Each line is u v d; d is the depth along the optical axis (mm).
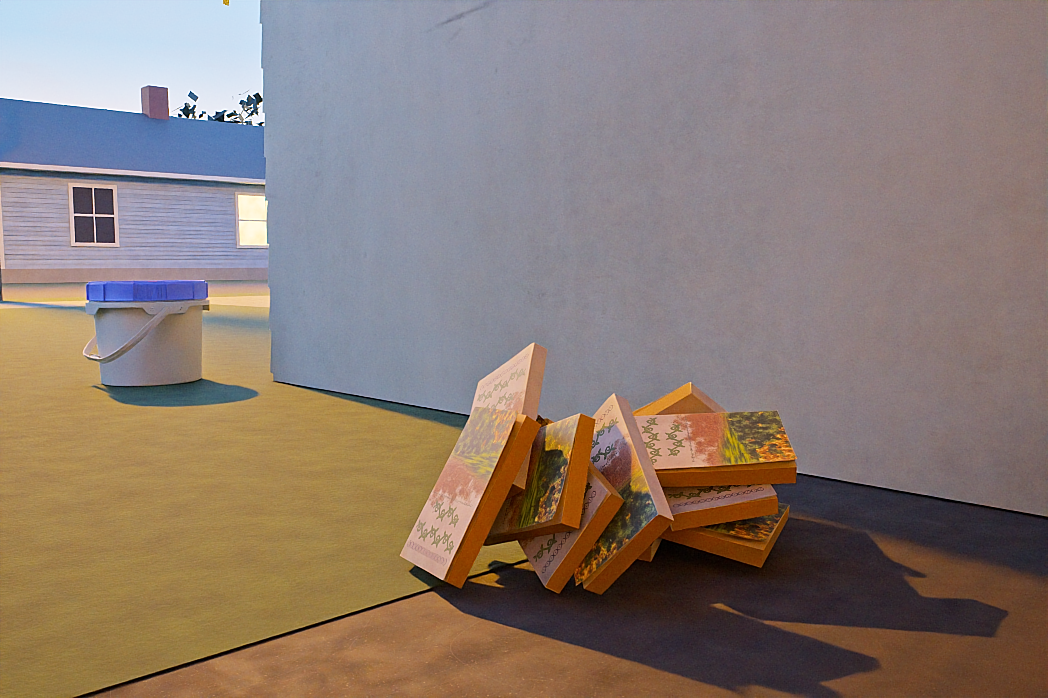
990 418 1128
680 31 1425
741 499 896
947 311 1157
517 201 1720
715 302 1411
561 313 1655
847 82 1233
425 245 1936
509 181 1733
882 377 1225
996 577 889
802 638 746
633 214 1518
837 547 986
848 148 1238
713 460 914
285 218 2359
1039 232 1074
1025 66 1073
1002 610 804
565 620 787
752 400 1375
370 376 2121
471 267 1831
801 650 723
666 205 1467
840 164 1248
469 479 888
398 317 2024
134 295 2323
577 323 1628
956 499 1164
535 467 885
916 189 1175
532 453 903
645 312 1513
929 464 1186
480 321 1822
